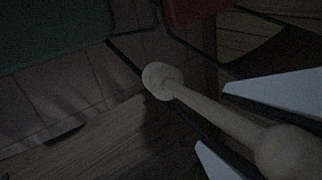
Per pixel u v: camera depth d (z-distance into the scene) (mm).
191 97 77
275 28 946
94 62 999
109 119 393
